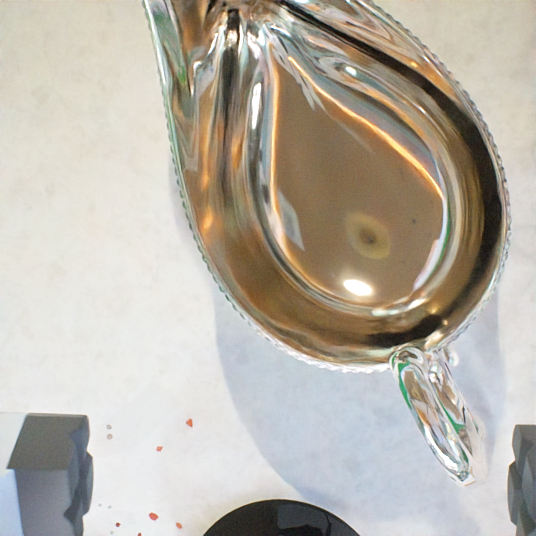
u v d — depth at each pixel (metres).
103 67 0.396
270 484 0.400
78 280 0.406
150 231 0.399
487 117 0.373
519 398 0.381
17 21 0.400
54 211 0.404
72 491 0.178
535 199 0.373
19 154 0.405
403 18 0.375
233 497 0.403
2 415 0.186
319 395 0.394
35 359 0.412
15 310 0.411
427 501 0.391
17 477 0.175
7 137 0.405
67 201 0.403
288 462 0.398
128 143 0.397
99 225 0.402
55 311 0.408
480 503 0.387
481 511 0.388
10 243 0.409
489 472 0.386
